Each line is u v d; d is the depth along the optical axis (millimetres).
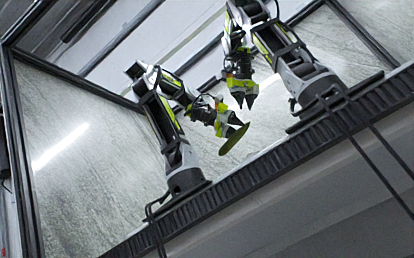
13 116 1115
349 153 542
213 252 1146
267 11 813
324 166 557
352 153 540
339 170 809
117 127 1691
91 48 3287
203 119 1127
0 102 4003
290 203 932
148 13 2830
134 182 1521
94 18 3378
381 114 500
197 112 1128
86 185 1254
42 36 3473
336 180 900
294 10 2071
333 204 1272
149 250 669
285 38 778
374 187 1293
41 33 3441
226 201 590
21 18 1257
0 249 3245
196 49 2371
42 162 1148
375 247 1548
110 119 1682
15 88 1204
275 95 1819
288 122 1740
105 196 1304
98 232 1164
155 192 1616
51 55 3671
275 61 741
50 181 1126
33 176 1033
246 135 1850
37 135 1206
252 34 810
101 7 3236
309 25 1820
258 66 1923
